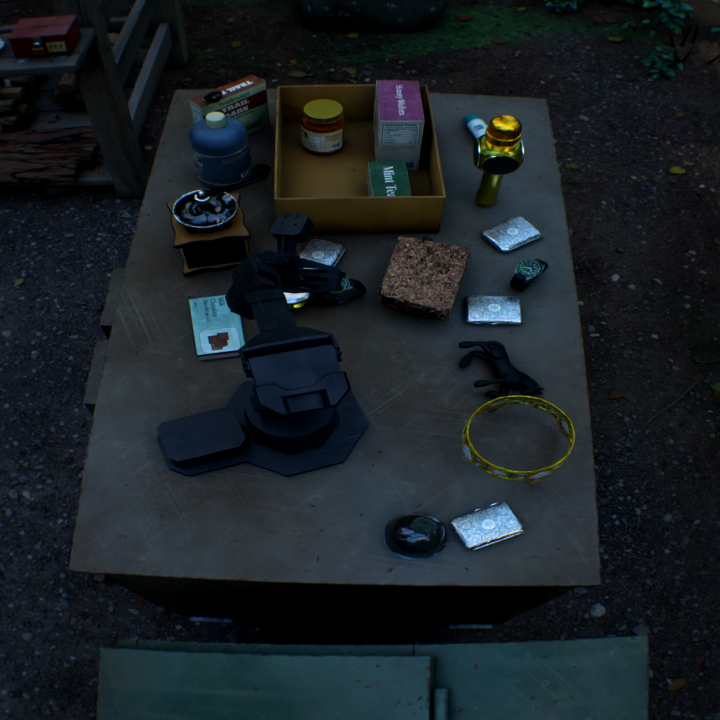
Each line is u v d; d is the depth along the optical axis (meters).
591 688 0.994
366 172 1.677
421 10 3.223
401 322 1.507
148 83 2.779
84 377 2.485
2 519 2.253
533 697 1.013
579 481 1.364
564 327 1.510
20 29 1.893
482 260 1.579
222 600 1.630
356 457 1.378
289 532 1.312
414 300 1.449
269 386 0.968
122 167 2.656
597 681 0.996
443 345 1.486
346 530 1.316
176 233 1.455
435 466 1.373
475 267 1.571
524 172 1.696
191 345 1.475
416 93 1.570
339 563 1.289
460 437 1.400
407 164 1.661
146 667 1.193
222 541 1.301
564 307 1.532
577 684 1.003
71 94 2.872
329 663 1.106
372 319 1.509
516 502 1.345
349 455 1.380
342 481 1.357
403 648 1.107
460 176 1.684
